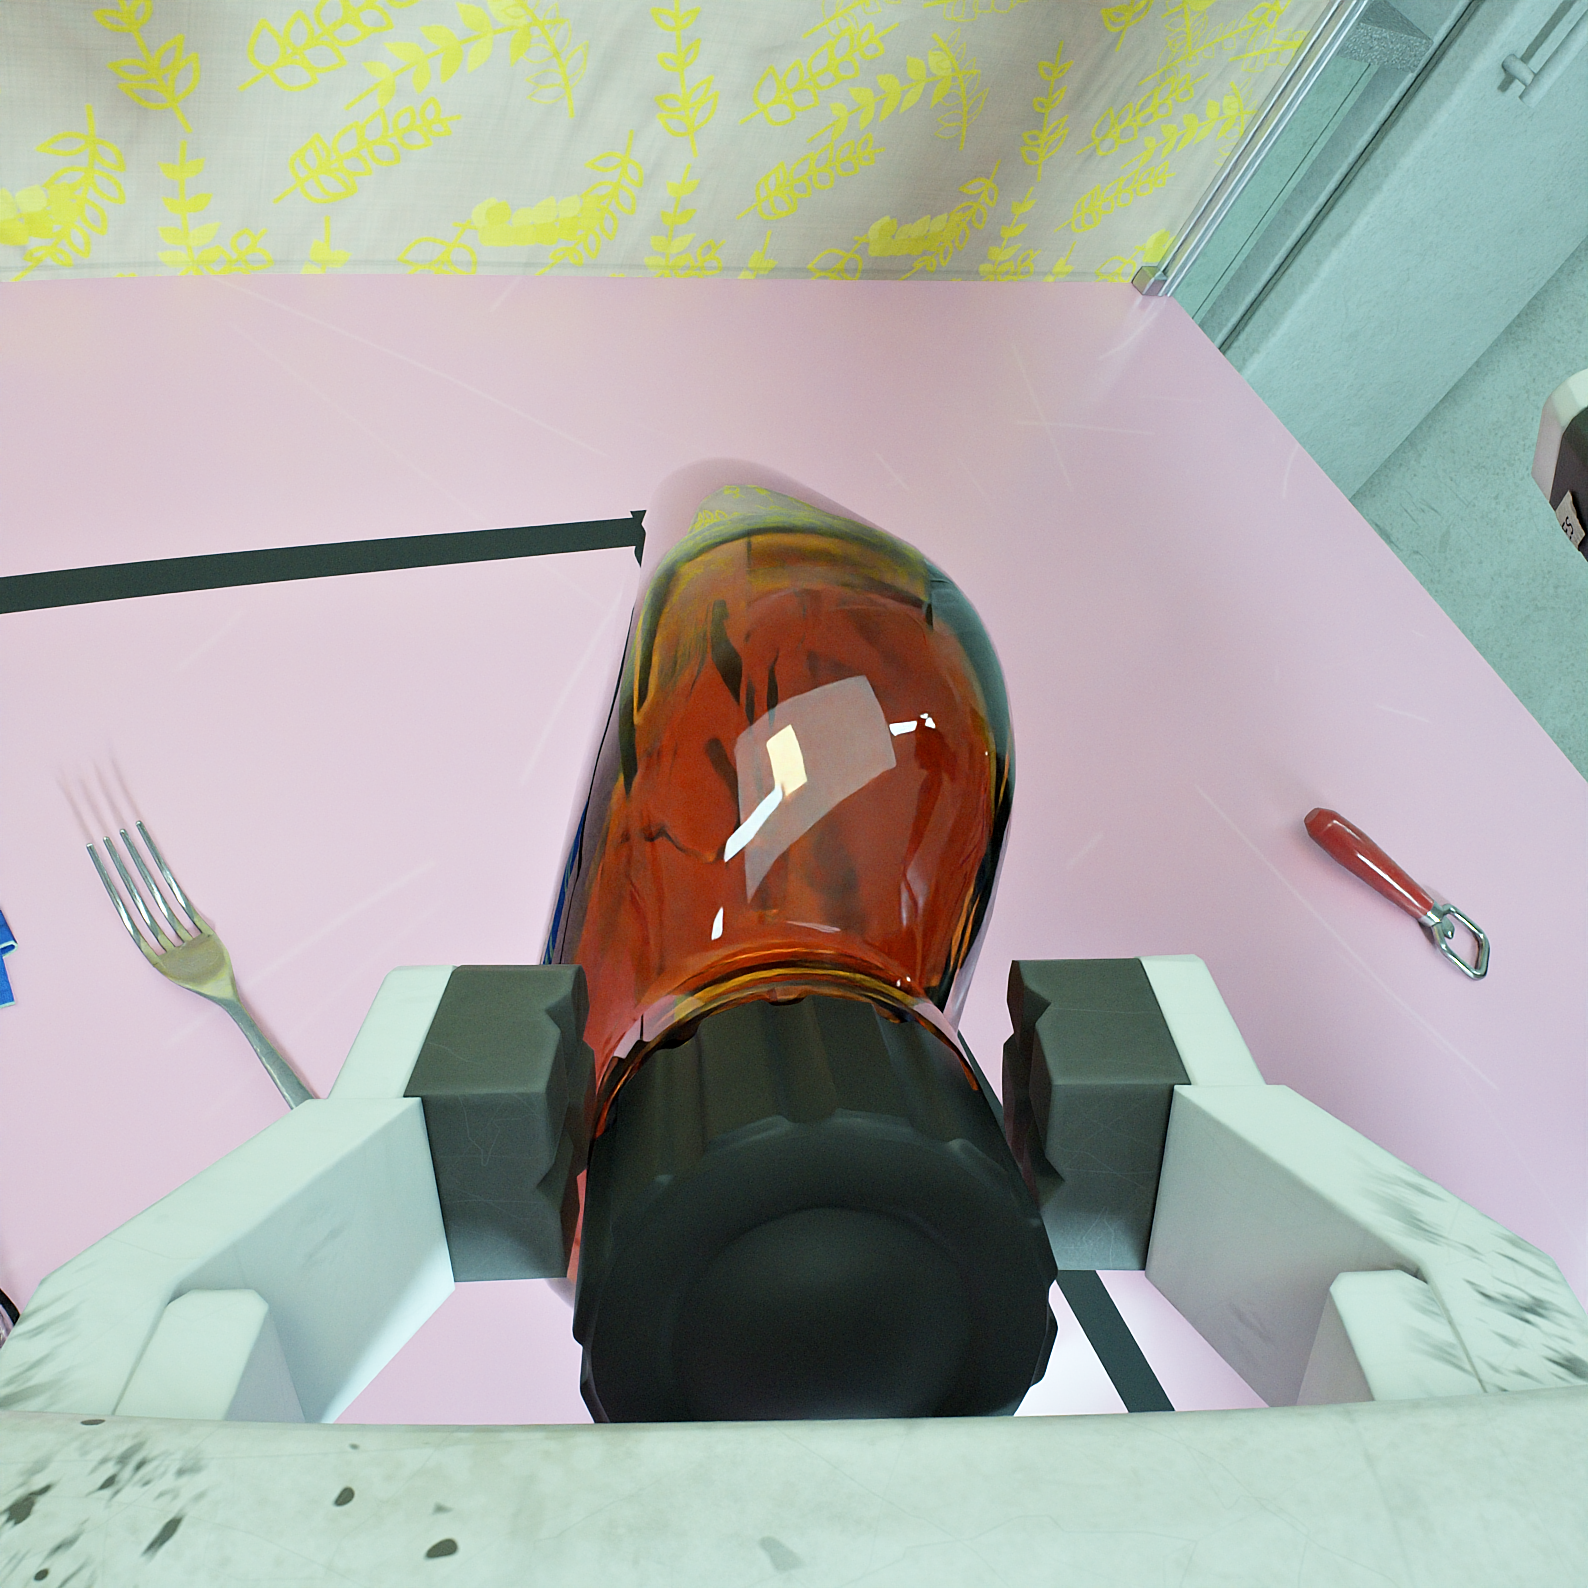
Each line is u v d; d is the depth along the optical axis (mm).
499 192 757
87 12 567
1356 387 1900
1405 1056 701
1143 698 798
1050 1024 93
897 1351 81
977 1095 96
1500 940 788
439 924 538
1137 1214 93
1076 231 1033
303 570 618
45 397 621
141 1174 443
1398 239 1605
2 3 547
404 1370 439
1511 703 952
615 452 750
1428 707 908
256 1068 478
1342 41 958
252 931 508
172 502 613
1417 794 843
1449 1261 72
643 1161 81
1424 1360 66
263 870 524
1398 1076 690
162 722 545
